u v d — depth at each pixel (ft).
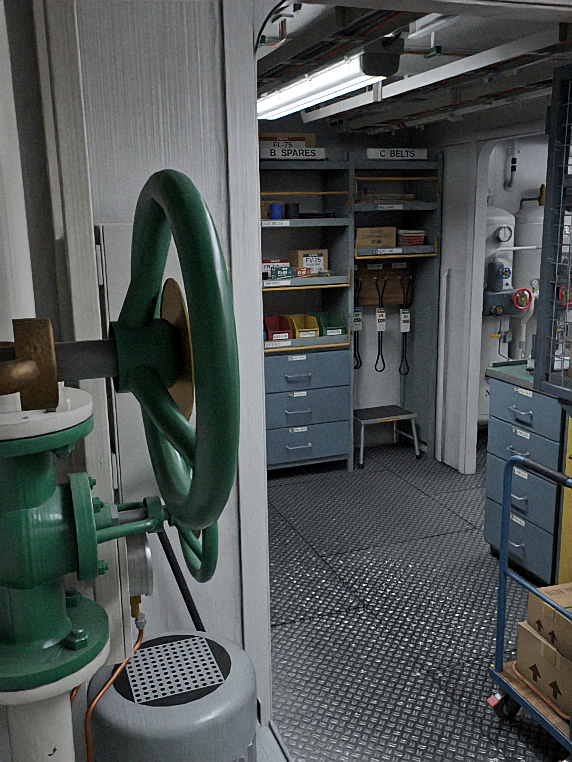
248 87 4.084
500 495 11.186
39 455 2.786
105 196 3.967
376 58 7.820
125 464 3.356
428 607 10.264
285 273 14.356
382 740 7.733
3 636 2.894
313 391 14.886
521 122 12.671
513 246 16.494
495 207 17.128
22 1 3.654
